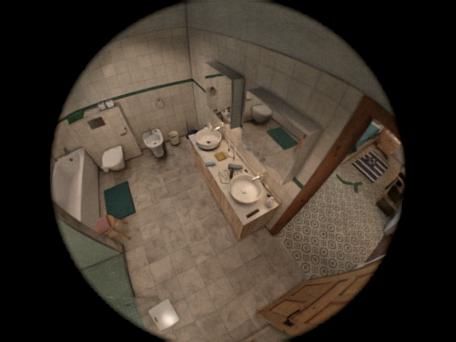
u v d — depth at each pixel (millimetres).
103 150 2749
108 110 2322
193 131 3458
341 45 667
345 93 776
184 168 3076
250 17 1105
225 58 1658
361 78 668
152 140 3139
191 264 2030
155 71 2442
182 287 1848
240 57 1434
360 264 2002
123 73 2209
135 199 2610
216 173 2081
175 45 2297
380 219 2456
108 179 2849
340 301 781
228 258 2096
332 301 865
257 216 1719
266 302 1766
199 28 1883
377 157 3493
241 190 1899
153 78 2506
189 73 2751
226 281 1916
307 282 1772
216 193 2337
